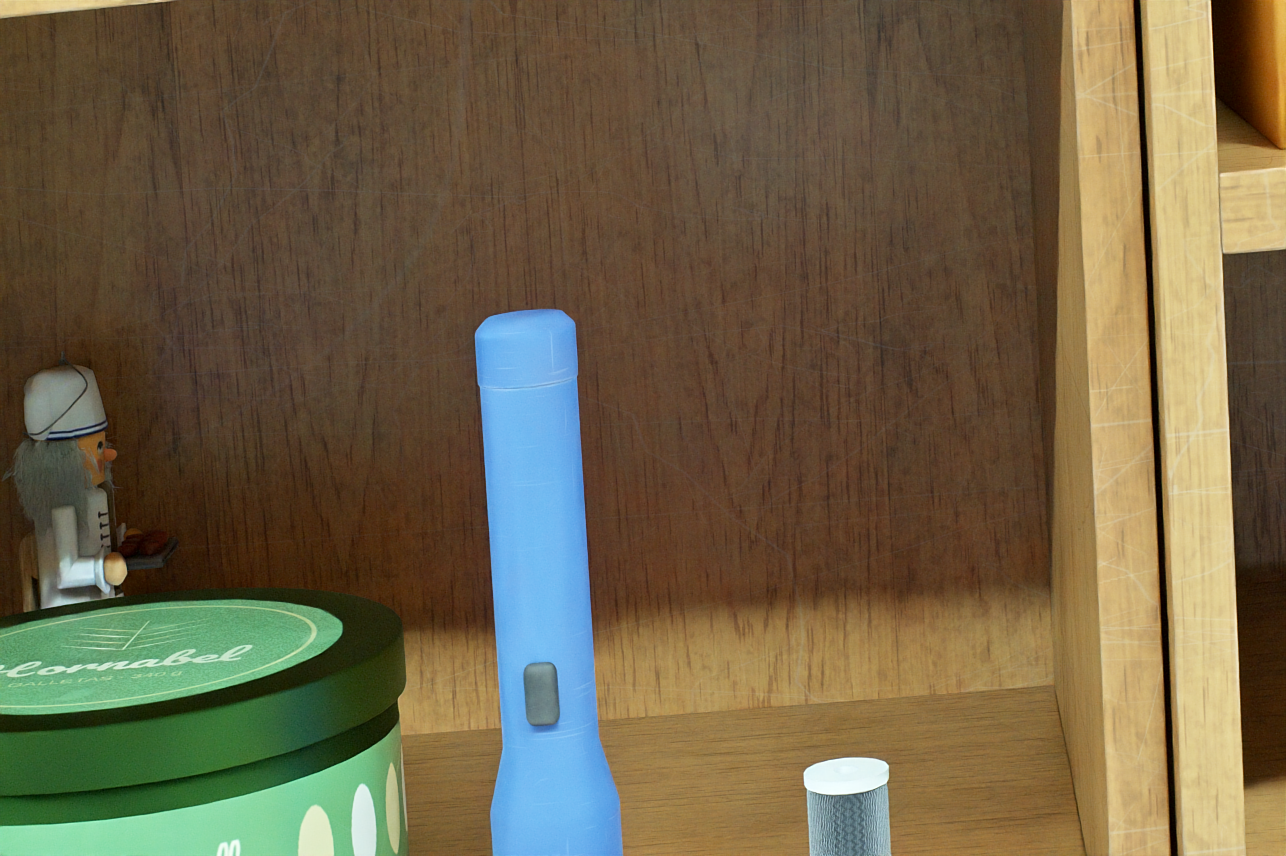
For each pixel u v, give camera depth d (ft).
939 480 4.430
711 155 4.409
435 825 4.075
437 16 4.418
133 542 4.347
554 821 3.503
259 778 3.563
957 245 4.397
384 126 4.438
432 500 4.483
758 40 4.390
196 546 4.514
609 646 4.486
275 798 3.575
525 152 4.427
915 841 3.822
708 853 3.855
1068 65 3.249
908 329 4.413
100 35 4.454
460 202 4.440
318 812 3.615
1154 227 3.121
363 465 4.486
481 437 4.470
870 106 4.388
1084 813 3.733
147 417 4.501
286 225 4.461
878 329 4.416
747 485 4.450
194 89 4.452
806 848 3.837
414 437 4.477
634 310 4.438
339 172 4.448
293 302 4.471
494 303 4.451
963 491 4.429
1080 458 3.418
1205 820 3.148
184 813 3.524
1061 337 3.716
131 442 4.506
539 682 3.491
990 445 4.421
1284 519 4.401
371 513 4.491
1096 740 3.375
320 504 4.495
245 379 4.486
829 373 4.427
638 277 4.433
